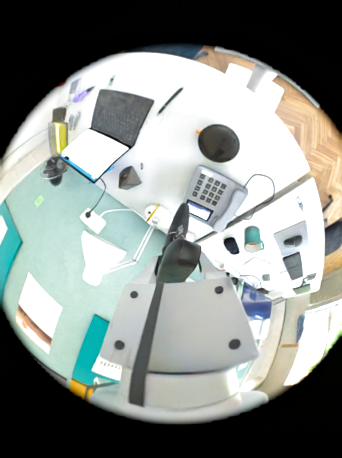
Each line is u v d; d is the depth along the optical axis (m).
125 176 0.471
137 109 0.220
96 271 0.237
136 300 0.068
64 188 0.509
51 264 0.353
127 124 0.272
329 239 0.381
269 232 0.436
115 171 0.486
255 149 0.234
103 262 0.234
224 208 0.403
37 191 0.361
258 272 0.698
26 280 0.200
